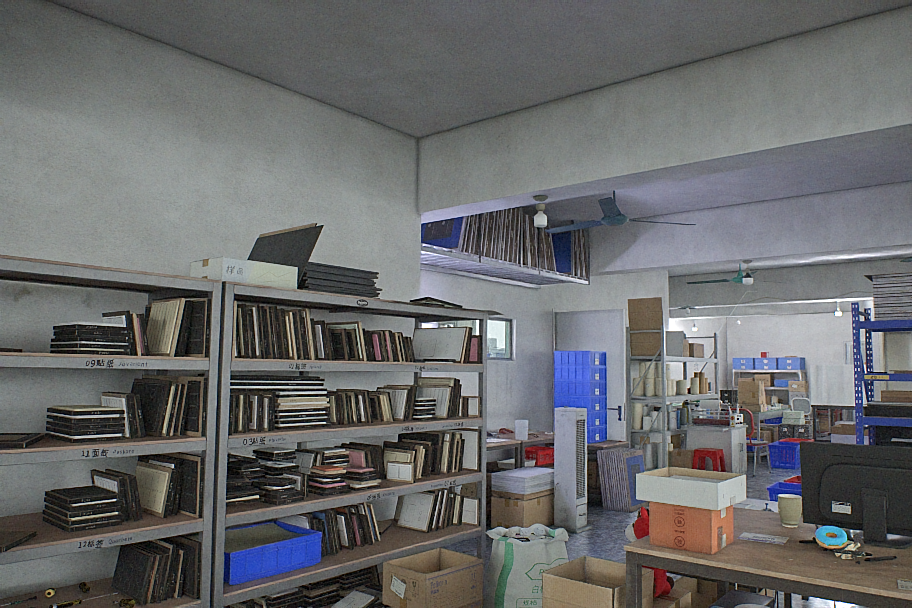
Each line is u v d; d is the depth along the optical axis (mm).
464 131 4804
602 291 9708
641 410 9272
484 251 6482
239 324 3103
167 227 3563
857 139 3280
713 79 3672
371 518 3757
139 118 3473
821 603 4179
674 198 6758
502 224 6726
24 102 3055
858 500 2318
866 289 10262
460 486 6264
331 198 4428
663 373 8988
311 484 3420
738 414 8951
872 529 2255
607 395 8128
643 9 3208
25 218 3038
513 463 7263
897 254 9701
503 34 3481
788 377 16434
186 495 2838
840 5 3113
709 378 16422
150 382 2929
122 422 2693
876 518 2250
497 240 6652
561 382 7833
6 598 2673
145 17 3315
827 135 3278
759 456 10745
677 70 3811
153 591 2690
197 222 3696
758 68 3519
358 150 4630
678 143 3774
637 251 7626
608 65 3819
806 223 6504
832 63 3286
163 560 2731
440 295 7049
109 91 3359
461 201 4767
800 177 5941
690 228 7251
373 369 3553
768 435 11732
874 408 5238
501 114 4592
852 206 6252
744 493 2289
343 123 4539
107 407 2666
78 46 3250
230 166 3870
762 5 3140
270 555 3098
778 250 6652
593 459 7749
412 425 3750
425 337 4449
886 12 3144
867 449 2324
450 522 4175
